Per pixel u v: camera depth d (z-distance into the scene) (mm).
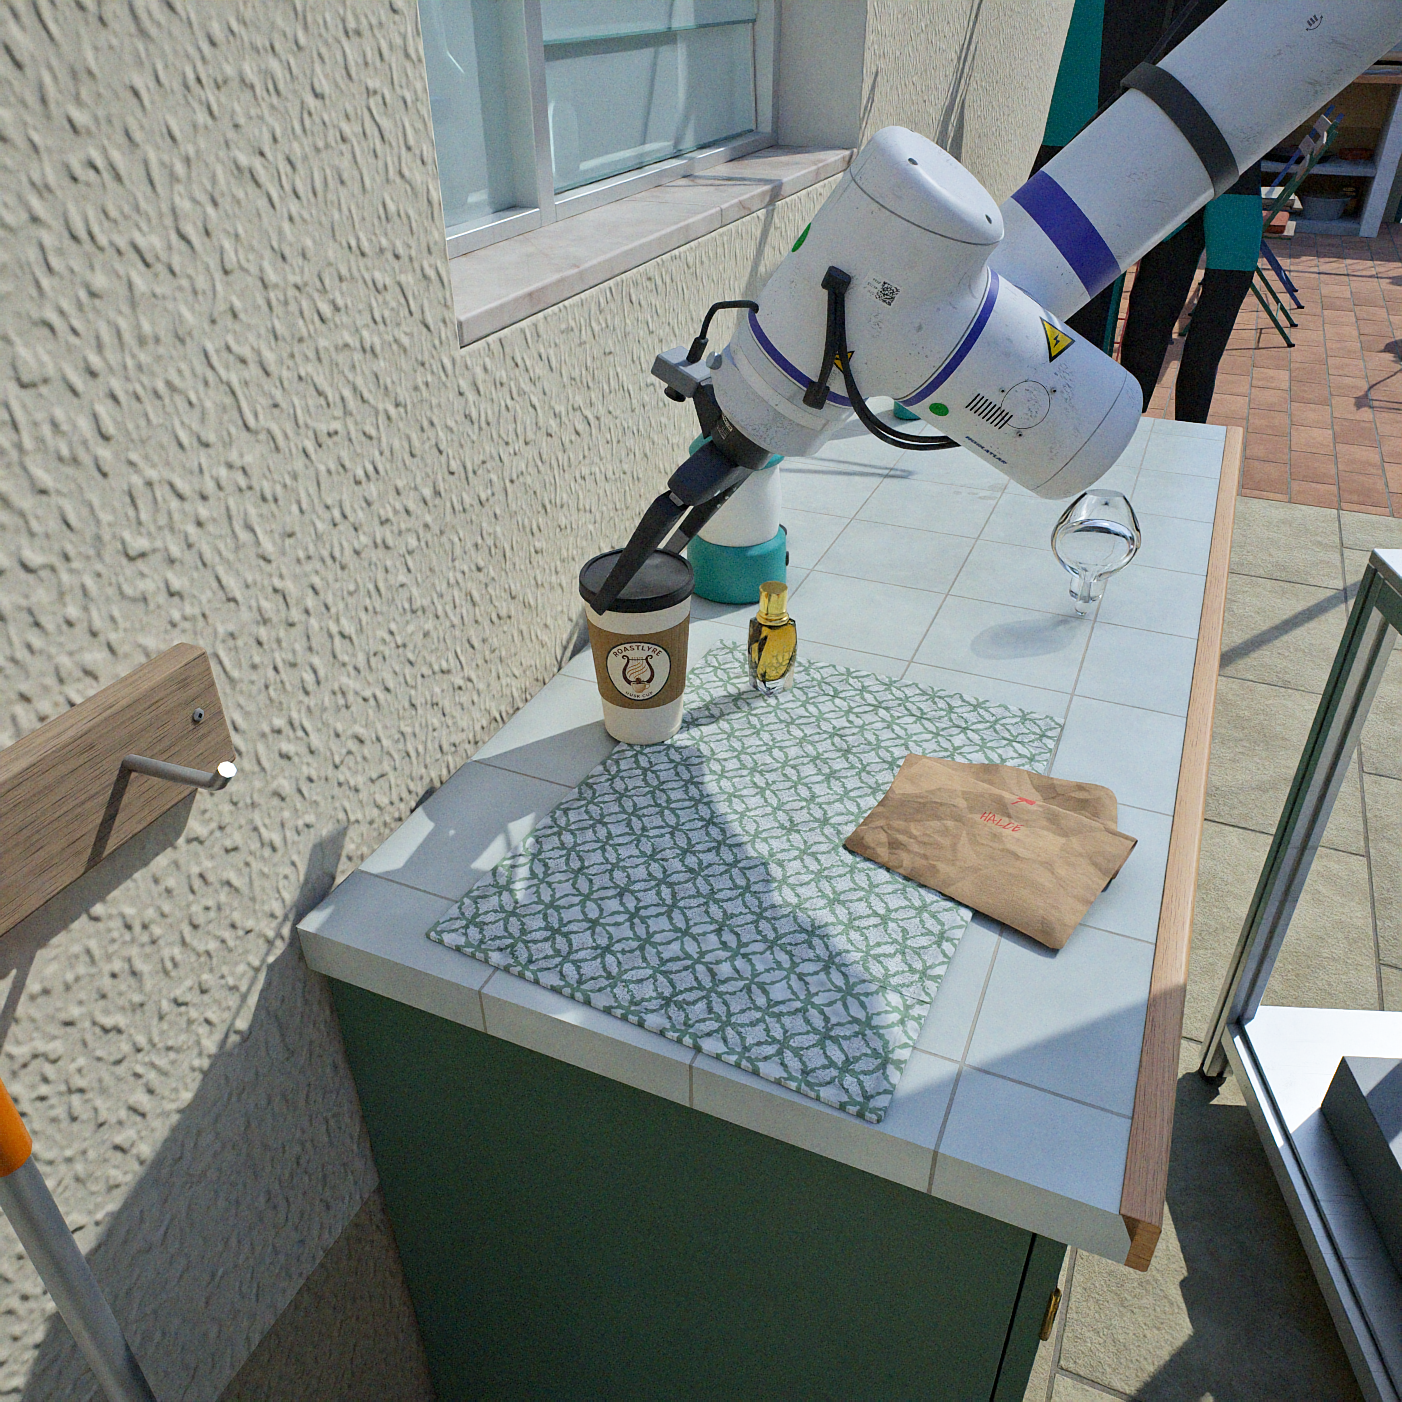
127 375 584
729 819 875
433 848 856
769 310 723
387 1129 914
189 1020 727
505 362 899
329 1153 908
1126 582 1215
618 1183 814
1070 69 2132
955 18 1933
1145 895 806
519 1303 977
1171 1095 662
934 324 695
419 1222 976
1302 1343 1406
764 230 1342
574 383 1007
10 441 533
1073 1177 619
